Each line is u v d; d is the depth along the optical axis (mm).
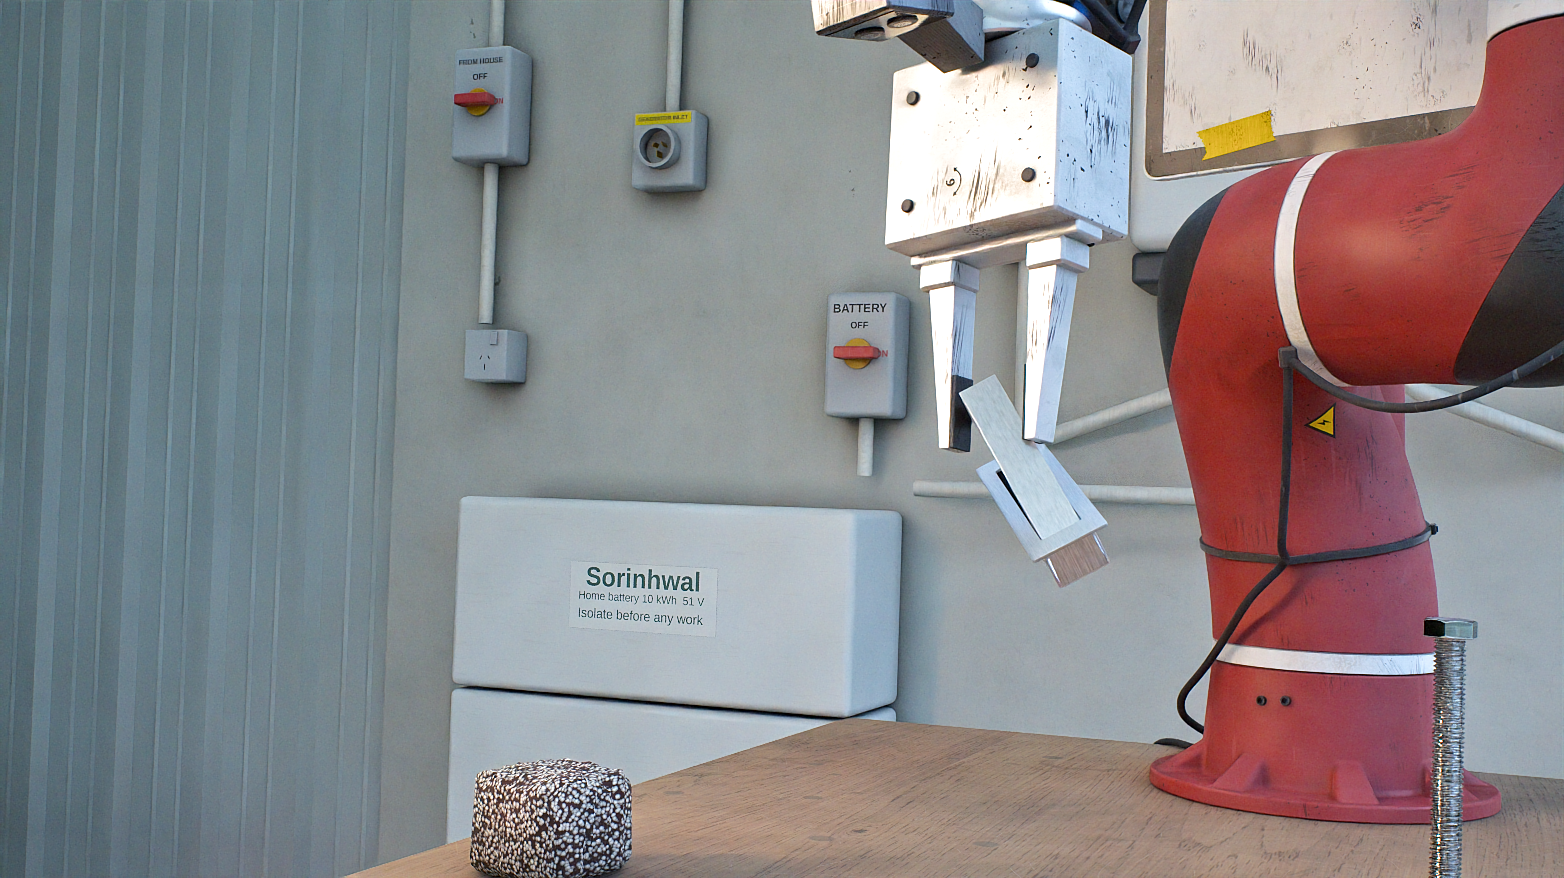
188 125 2913
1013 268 2300
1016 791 1033
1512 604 2049
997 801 997
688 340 2483
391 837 2647
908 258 2358
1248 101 1095
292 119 2829
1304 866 843
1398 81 1018
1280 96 1077
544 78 2592
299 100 2825
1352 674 1008
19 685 3012
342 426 2767
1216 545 1058
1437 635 684
